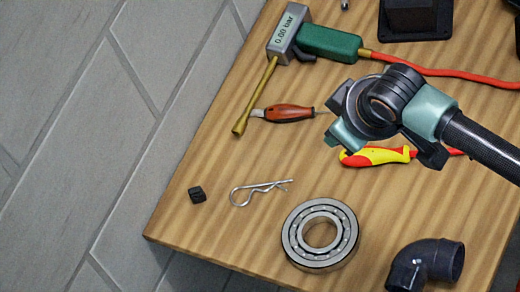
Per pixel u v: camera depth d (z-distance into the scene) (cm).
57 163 155.8
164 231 178.7
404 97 118.5
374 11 189.3
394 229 169.6
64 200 159.5
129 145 170.4
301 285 168.9
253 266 172.2
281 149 180.8
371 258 168.3
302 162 178.8
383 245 168.8
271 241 173.5
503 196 168.0
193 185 181.5
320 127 181.0
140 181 175.7
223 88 189.0
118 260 176.1
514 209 166.7
